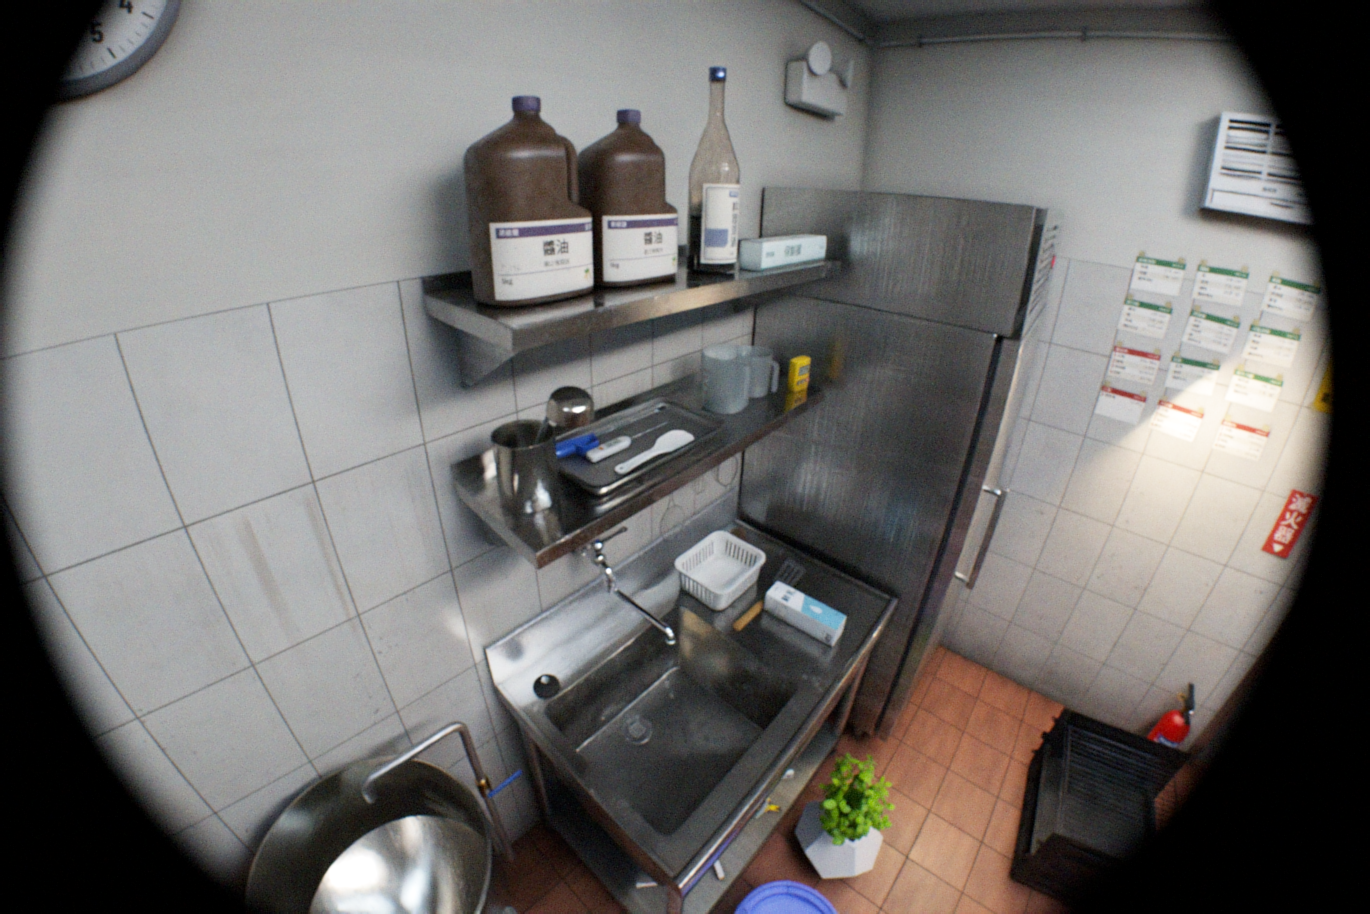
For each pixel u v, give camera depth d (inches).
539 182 26.85
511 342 25.10
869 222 48.97
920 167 69.04
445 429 36.03
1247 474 47.92
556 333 26.82
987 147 61.93
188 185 21.10
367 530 33.24
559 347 41.87
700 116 46.59
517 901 48.43
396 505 34.50
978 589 77.79
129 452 21.67
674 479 38.38
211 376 24.13
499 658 44.82
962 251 43.44
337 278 28.02
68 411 19.16
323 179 25.93
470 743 35.72
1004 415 44.84
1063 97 53.66
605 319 29.11
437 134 29.96
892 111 69.42
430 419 34.95
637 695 55.94
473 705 44.60
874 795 47.92
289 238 25.48
